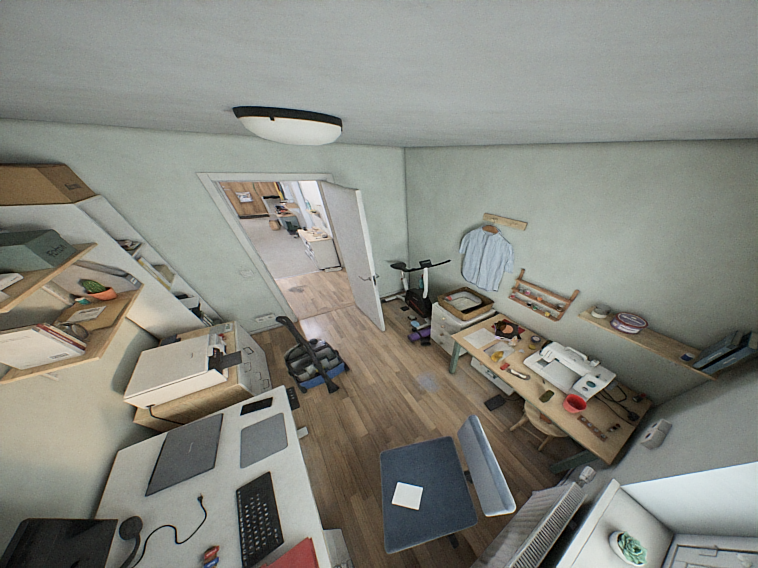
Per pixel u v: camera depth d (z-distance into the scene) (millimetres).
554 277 1586
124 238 1613
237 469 1047
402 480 1181
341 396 2002
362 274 2341
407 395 2034
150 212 1625
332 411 1881
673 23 189
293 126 640
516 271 1827
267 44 255
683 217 987
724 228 911
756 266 888
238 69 336
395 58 277
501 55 257
